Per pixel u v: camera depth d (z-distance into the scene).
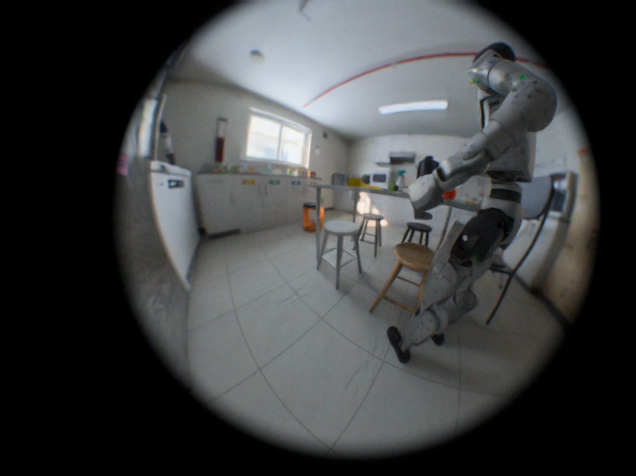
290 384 0.161
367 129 2.437
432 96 1.011
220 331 0.225
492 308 0.424
